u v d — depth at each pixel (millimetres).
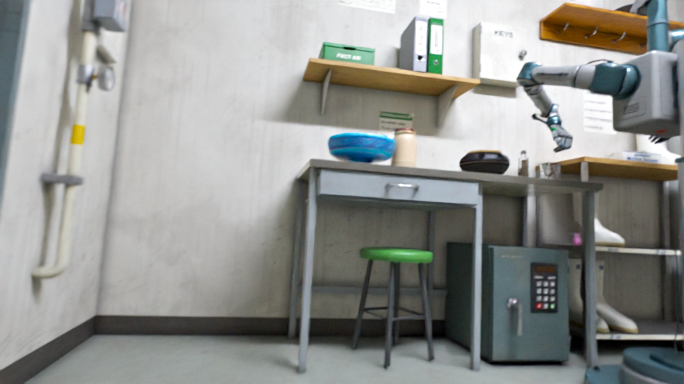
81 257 1523
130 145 1803
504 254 1624
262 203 1887
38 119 1162
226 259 1832
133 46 1846
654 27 1443
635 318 2202
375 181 1485
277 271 1869
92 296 1658
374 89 2047
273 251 1875
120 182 1780
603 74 1372
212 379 1295
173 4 1899
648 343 2082
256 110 1924
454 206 1560
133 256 1761
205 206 1838
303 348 1402
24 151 1106
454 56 2150
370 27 2076
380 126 2032
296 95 1968
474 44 2158
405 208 1878
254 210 1877
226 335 1798
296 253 1849
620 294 2199
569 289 1994
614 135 2292
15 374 1139
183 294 1784
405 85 1969
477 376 1458
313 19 2022
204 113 1877
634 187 2284
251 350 1610
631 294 2212
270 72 1954
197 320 1782
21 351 1166
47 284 1285
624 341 2096
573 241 1967
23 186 1114
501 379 1441
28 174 1133
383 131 2033
